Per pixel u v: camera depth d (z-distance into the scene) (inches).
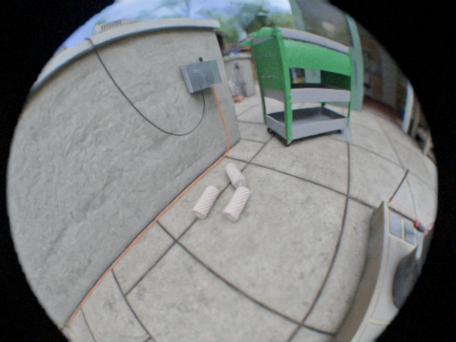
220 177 32.85
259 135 42.97
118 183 20.52
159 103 21.07
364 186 20.40
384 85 50.65
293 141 36.83
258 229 21.82
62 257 12.24
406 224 7.84
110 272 20.41
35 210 7.66
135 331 11.75
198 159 33.55
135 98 17.43
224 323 12.82
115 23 5.76
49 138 8.26
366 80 67.89
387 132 30.52
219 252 20.62
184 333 12.12
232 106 35.56
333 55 16.13
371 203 17.39
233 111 36.63
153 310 14.98
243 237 21.48
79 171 14.23
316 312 10.53
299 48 16.30
